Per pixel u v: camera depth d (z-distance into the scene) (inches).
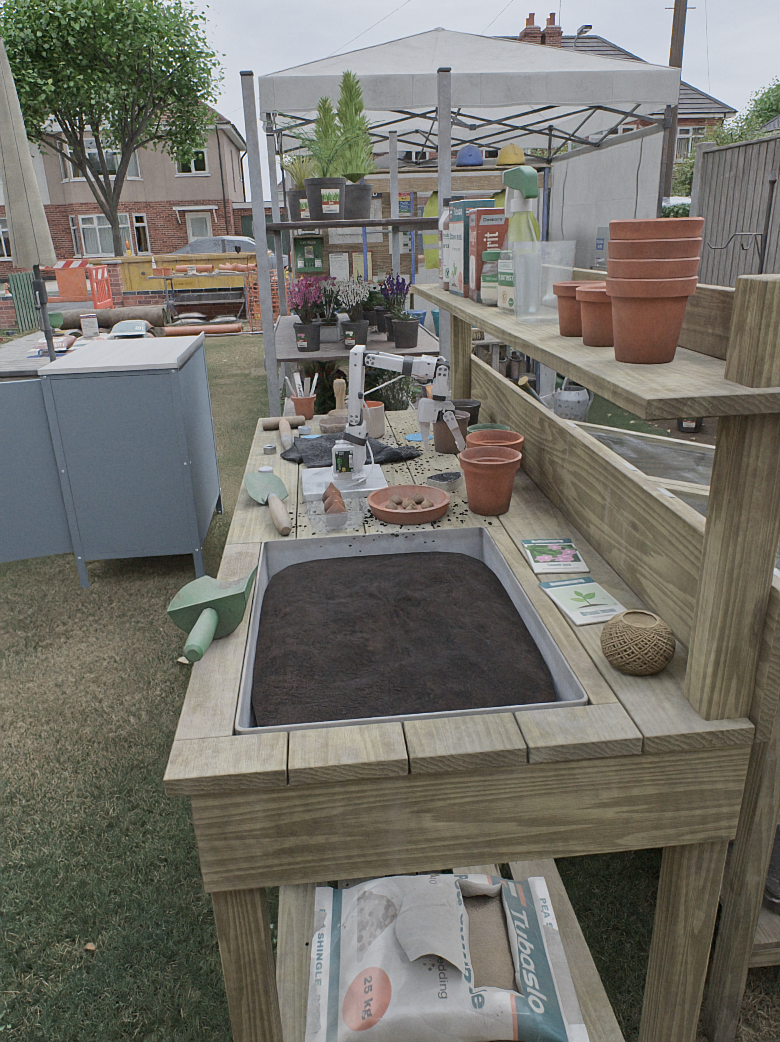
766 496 26.84
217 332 421.82
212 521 147.60
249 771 28.23
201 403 132.64
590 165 285.54
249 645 36.73
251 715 35.57
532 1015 41.50
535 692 34.04
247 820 29.10
